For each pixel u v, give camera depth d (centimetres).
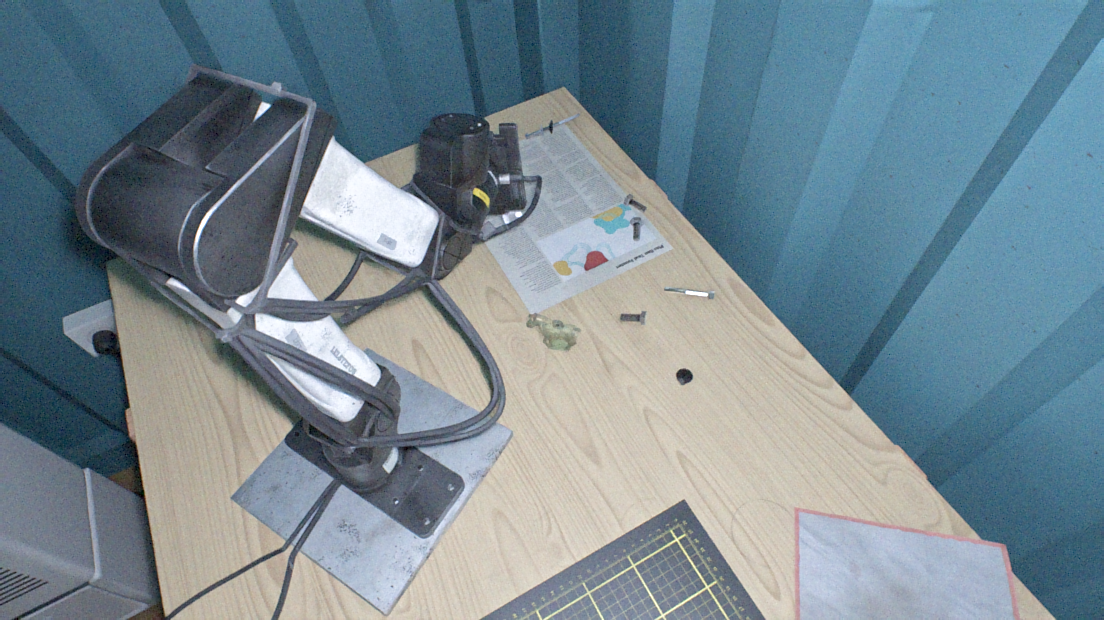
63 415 135.7
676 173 103.3
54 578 107.1
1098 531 61.7
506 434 69.2
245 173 34.3
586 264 83.5
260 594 62.3
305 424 61.0
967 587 59.3
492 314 79.8
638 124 102.8
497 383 56.0
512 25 120.6
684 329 77.1
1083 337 53.3
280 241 37.0
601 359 75.3
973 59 53.6
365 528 64.2
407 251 54.4
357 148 123.5
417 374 75.4
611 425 70.5
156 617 131.3
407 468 66.5
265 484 67.4
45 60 86.1
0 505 98.4
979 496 75.0
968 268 58.4
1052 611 67.5
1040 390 60.2
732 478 66.4
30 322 112.6
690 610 59.3
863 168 69.3
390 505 64.4
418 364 76.2
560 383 73.8
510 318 79.3
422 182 60.9
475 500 66.5
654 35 87.9
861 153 67.9
